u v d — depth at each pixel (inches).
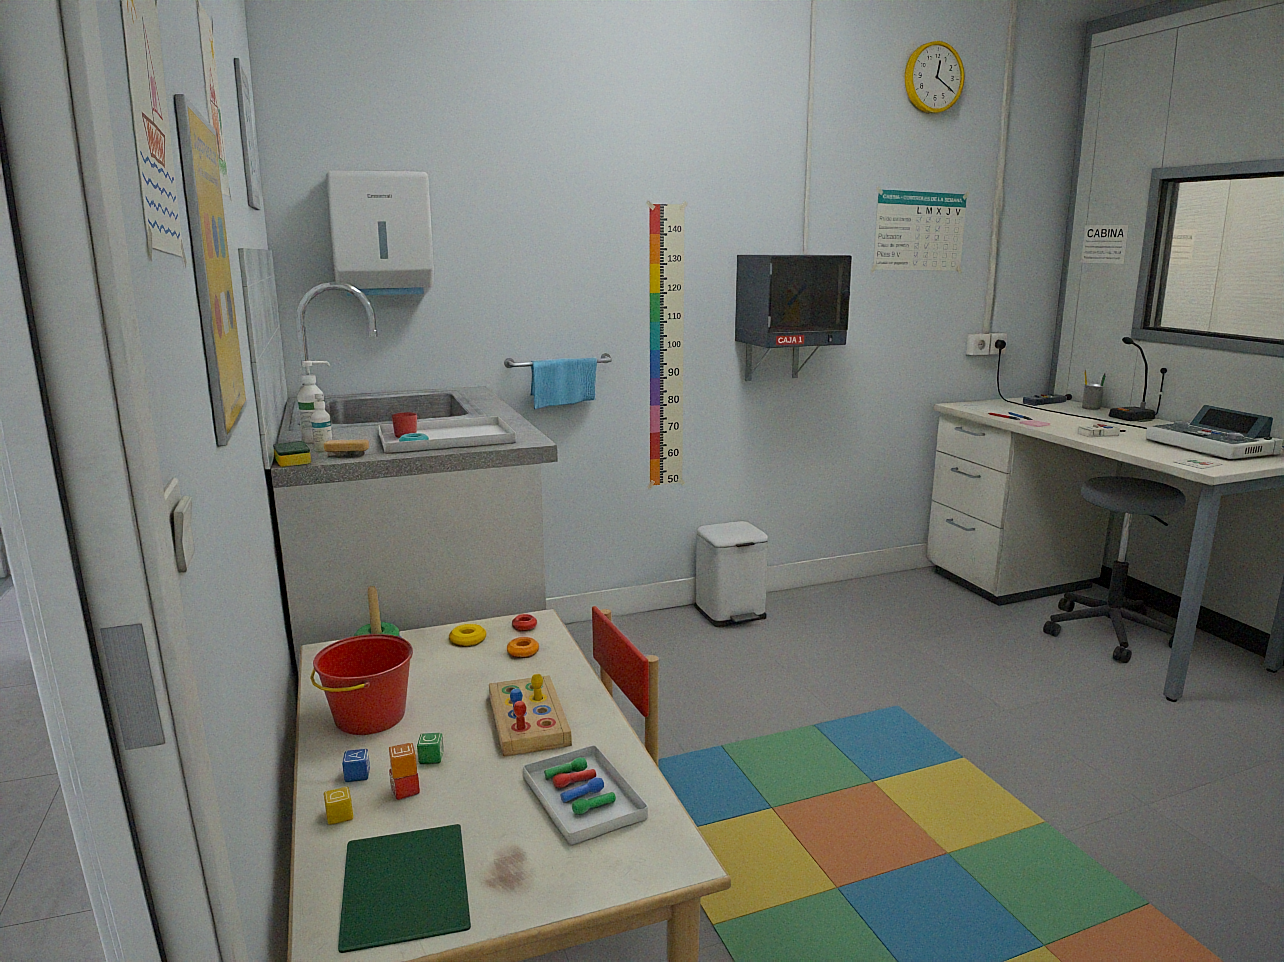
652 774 53.47
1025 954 64.09
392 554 74.24
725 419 125.04
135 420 24.82
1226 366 112.83
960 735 94.62
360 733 57.67
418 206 98.11
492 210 106.05
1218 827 78.15
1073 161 133.00
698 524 127.95
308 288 100.88
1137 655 112.67
